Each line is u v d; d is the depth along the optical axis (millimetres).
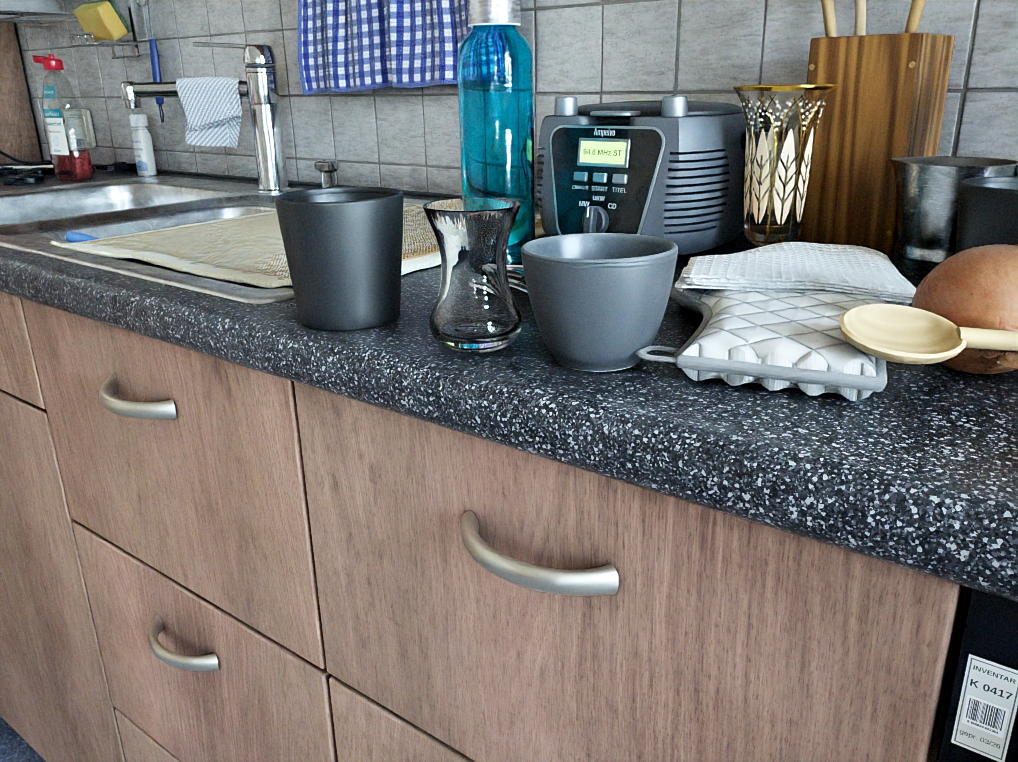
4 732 1523
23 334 892
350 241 544
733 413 418
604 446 424
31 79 1901
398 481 566
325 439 604
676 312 600
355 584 634
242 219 1051
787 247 652
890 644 378
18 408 962
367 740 688
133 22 1512
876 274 584
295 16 1316
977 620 351
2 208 1338
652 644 466
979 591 347
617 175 739
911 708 381
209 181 1471
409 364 506
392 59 1134
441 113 1189
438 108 1190
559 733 537
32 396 925
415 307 627
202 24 1465
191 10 1473
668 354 509
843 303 517
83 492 913
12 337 913
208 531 757
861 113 735
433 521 555
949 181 640
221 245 885
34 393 919
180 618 849
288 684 746
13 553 1124
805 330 463
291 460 640
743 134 757
